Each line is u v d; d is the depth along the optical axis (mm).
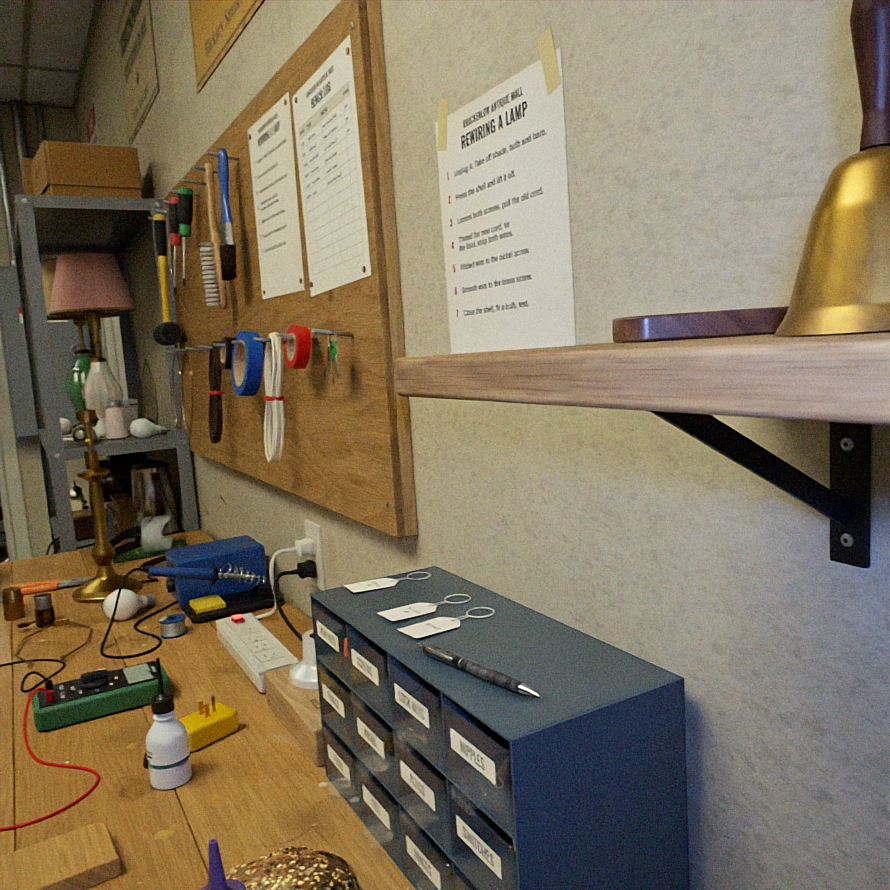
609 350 247
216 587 1491
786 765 524
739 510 534
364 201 931
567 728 522
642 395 234
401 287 940
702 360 212
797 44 456
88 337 3746
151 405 2741
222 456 1743
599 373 249
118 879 709
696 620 581
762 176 487
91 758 932
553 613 742
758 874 557
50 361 1979
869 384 171
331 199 1018
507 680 569
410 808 668
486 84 735
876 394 170
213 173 1523
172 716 858
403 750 683
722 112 507
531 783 511
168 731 851
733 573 545
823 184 452
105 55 2715
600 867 547
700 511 565
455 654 619
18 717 1056
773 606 518
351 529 1181
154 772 850
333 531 1252
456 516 887
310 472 1224
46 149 2030
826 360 180
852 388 175
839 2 432
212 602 1423
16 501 3728
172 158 1969
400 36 869
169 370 2122
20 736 1000
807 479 435
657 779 568
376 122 908
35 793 863
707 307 537
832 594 479
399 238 929
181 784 858
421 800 679
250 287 1393
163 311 1926
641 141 572
